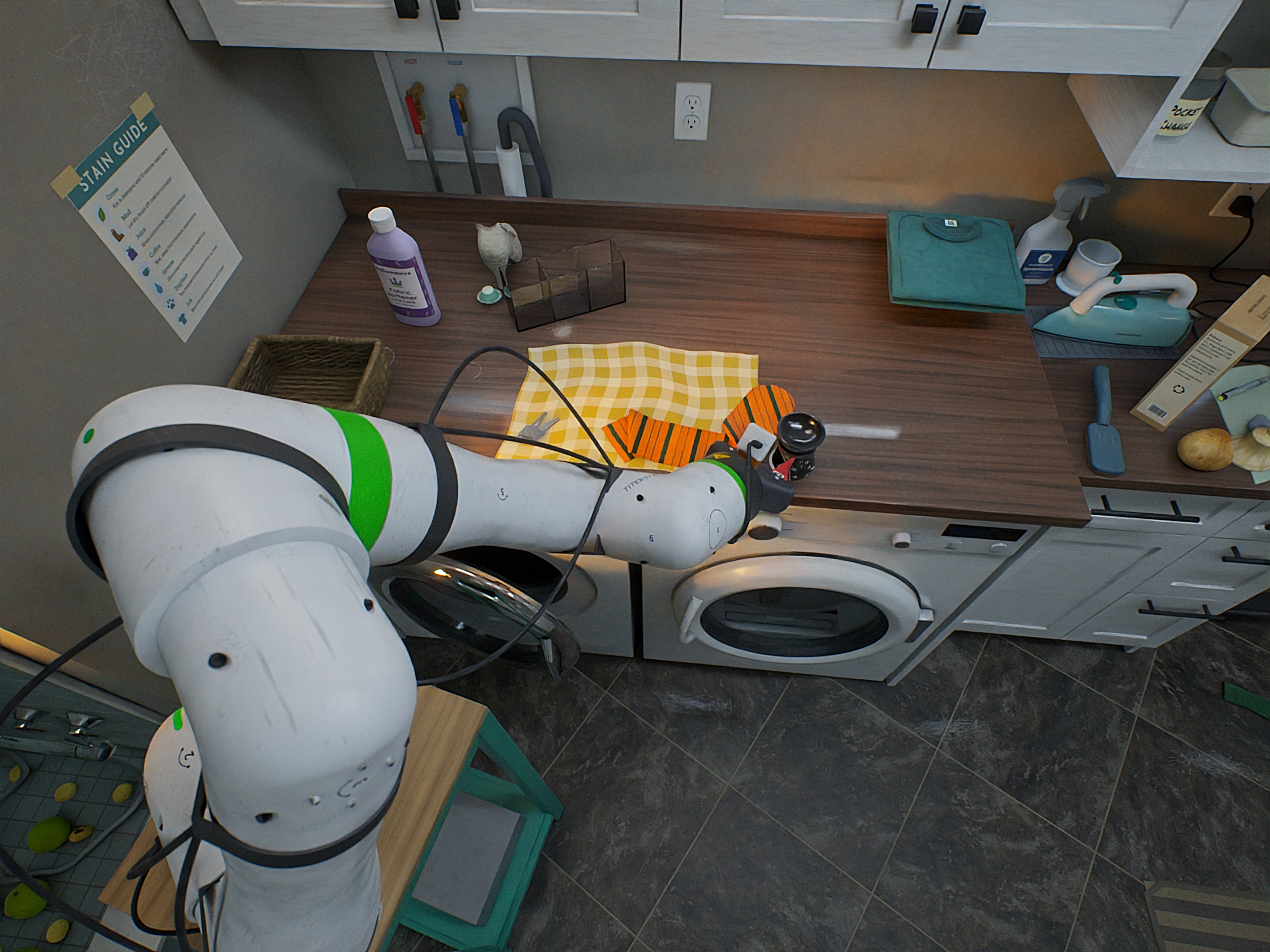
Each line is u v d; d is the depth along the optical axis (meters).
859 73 1.249
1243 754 1.770
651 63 1.273
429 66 1.316
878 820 1.696
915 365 1.236
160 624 0.338
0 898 1.375
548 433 1.158
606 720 1.845
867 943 1.552
